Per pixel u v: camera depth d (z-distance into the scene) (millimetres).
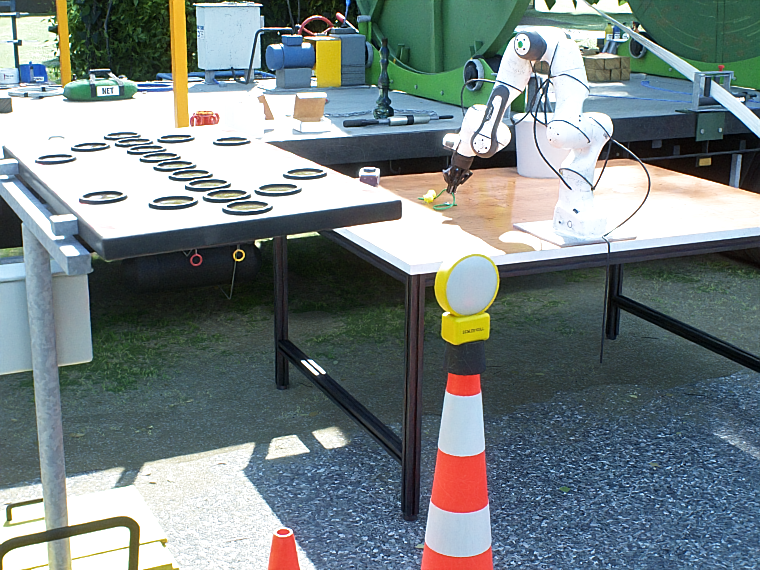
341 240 3895
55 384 2301
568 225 3701
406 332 3471
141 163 2368
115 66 11453
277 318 4613
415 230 3788
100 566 2475
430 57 6416
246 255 5361
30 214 2136
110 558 2508
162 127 5193
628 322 5635
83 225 1891
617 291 5322
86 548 2543
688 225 3906
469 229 3811
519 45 3686
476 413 2624
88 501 2761
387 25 6843
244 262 5354
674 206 4203
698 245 3827
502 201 4254
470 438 2627
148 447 4143
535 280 6348
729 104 5754
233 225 1870
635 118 5622
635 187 4544
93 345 5202
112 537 2592
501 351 5199
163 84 6700
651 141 5740
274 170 2269
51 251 1969
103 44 11428
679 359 5121
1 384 4732
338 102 6149
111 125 5234
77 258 1858
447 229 3808
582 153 3702
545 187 4523
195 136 2681
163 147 2506
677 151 5883
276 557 2628
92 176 2247
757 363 4469
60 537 2273
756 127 5708
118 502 2757
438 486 2679
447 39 6223
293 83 6655
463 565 2684
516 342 5323
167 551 2570
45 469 2342
